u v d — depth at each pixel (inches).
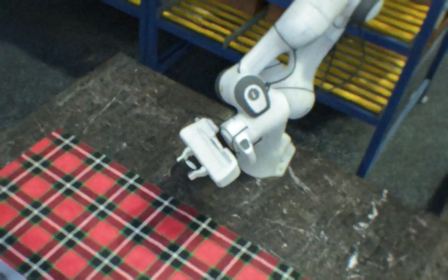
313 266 67.75
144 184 74.85
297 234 70.78
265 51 61.64
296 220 72.25
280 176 77.15
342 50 116.91
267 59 62.05
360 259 68.79
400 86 95.61
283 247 69.36
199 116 84.32
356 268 67.89
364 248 69.91
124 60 92.33
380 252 69.64
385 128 102.05
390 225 72.53
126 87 87.85
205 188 75.00
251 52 61.89
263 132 60.12
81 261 66.44
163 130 81.92
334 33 64.47
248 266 67.22
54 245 67.72
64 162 76.69
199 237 69.64
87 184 74.33
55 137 79.75
